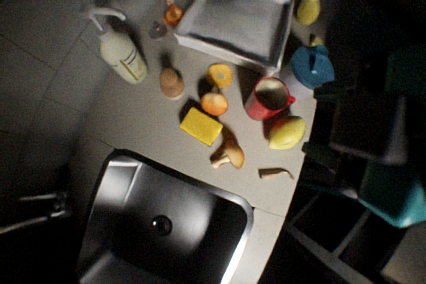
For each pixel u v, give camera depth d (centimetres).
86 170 34.6
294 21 43.6
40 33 17.7
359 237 32.5
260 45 40.9
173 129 36.8
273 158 36.2
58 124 28.6
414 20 32.2
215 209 49.4
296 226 57.2
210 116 37.5
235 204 44.2
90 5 18.1
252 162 35.9
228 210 49.2
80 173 34.4
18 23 13.6
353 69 72.9
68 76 27.0
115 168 38.3
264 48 40.8
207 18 42.1
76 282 29.1
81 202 33.2
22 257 22.5
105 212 39.2
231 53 35.6
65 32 22.1
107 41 24.4
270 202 34.5
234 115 37.7
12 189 20.2
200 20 41.9
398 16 35.7
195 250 46.9
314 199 59.6
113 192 40.7
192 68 39.5
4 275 16.8
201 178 35.1
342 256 31.6
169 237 47.4
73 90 29.6
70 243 31.1
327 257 33.9
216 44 40.5
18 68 16.6
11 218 20.1
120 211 48.0
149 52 40.2
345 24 53.4
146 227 47.7
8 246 19.0
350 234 34.1
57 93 25.9
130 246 46.4
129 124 36.7
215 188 34.6
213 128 33.5
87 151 35.3
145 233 47.4
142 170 50.9
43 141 25.9
